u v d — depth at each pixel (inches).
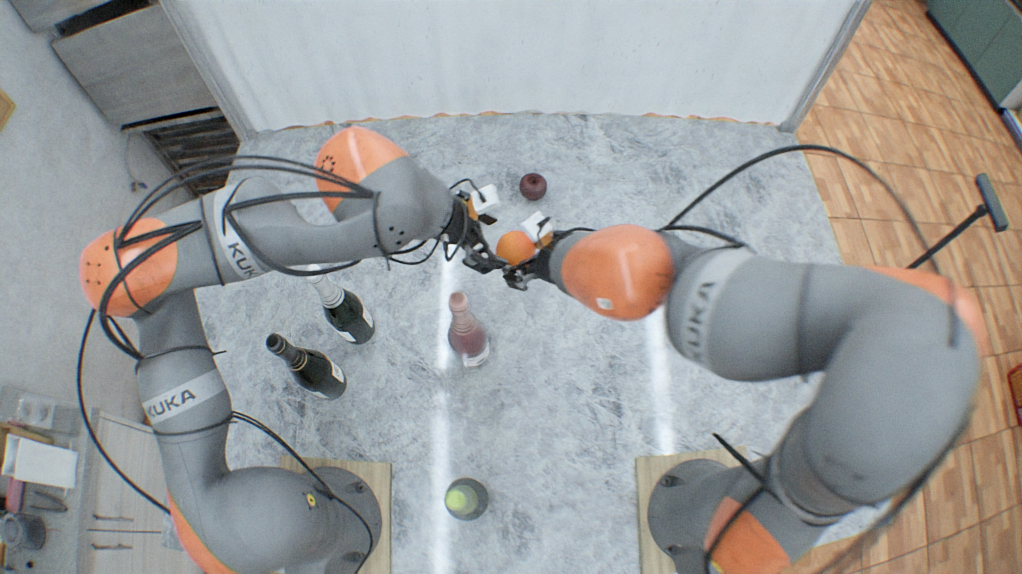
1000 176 99.17
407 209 23.42
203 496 21.74
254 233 22.16
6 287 41.83
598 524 37.75
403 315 46.24
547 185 52.83
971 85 118.96
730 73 50.85
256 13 41.23
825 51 45.58
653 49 48.17
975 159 101.39
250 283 47.72
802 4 40.36
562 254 27.58
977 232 89.55
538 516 38.16
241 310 46.35
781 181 53.64
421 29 45.91
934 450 9.72
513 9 43.99
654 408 42.19
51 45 45.17
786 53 47.08
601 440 41.02
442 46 48.01
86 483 36.70
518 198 52.07
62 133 51.08
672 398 42.56
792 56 47.31
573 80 53.04
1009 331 77.17
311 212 51.55
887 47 122.34
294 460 39.29
